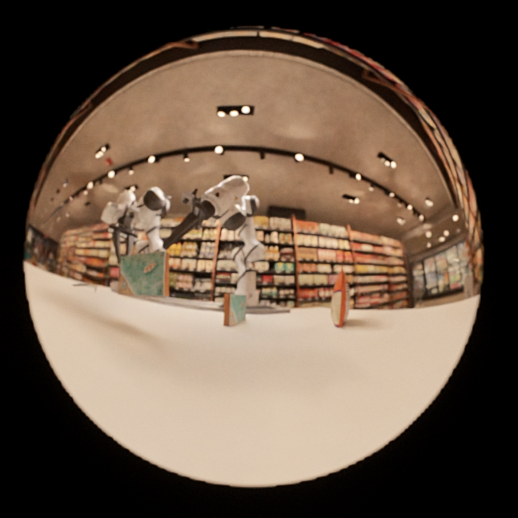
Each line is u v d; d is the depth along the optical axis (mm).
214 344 218
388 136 698
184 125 1012
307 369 128
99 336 94
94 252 1894
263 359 168
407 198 1539
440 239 1923
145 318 291
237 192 413
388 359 85
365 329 239
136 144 1029
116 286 1797
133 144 1005
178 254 2070
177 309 582
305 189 2142
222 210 385
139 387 54
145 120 743
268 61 308
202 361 145
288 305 2009
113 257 1938
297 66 321
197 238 2175
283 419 51
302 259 2216
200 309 674
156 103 584
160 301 661
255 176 1952
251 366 146
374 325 249
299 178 1915
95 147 627
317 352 177
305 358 161
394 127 512
